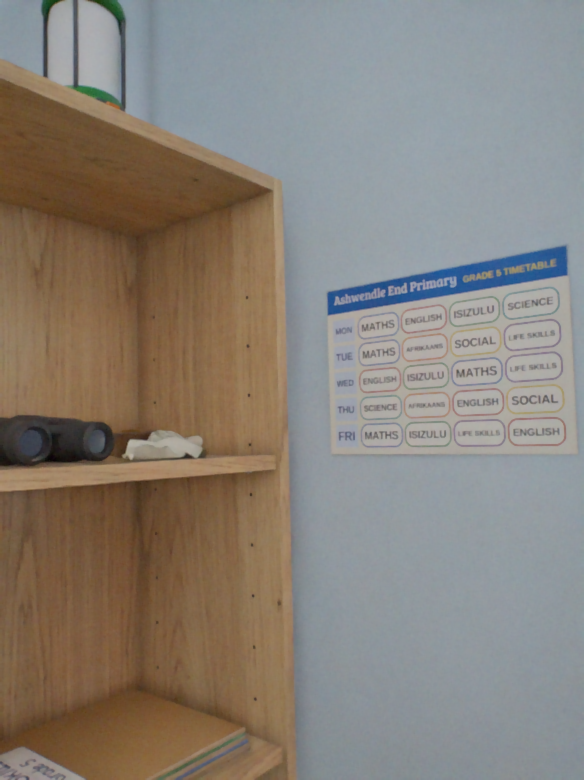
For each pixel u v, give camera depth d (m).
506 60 0.705
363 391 0.807
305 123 0.882
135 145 0.697
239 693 0.845
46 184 0.796
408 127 0.780
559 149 0.666
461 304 0.727
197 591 0.902
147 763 0.702
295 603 0.867
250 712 0.832
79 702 0.895
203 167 0.758
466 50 0.735
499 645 0.690
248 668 0.837
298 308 0.880
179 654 0.921
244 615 0.844
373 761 0.784
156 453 0.713
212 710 0.876
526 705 0.670
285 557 0.811
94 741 0.756
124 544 0.965
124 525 0.967
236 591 0.854
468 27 0.734
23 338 0.863
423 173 0.765
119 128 0.658
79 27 0.753
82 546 0.912
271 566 0.817
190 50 1.037
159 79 1.085
